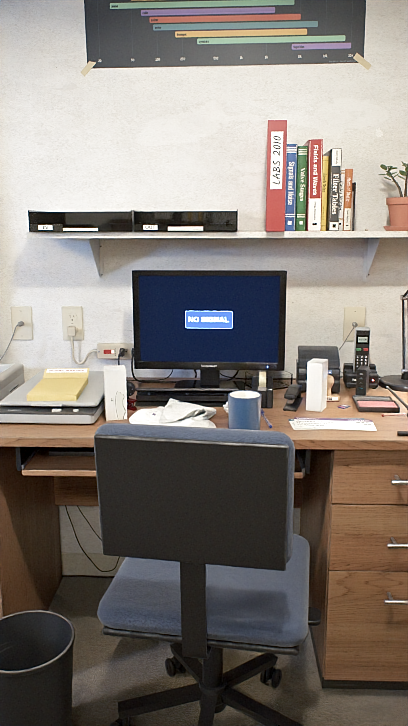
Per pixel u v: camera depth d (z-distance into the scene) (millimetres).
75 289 2103
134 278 1867
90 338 2136
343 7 1898
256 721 1630
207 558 1222
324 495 1680
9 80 1974
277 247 2052
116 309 2112
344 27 1910
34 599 1955
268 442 1141
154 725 1618
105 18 1925
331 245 2045
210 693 1544
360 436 1536
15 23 1940
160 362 1914
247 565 1211
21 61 1962
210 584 1441
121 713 1540
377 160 1986
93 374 1965
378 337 2102
